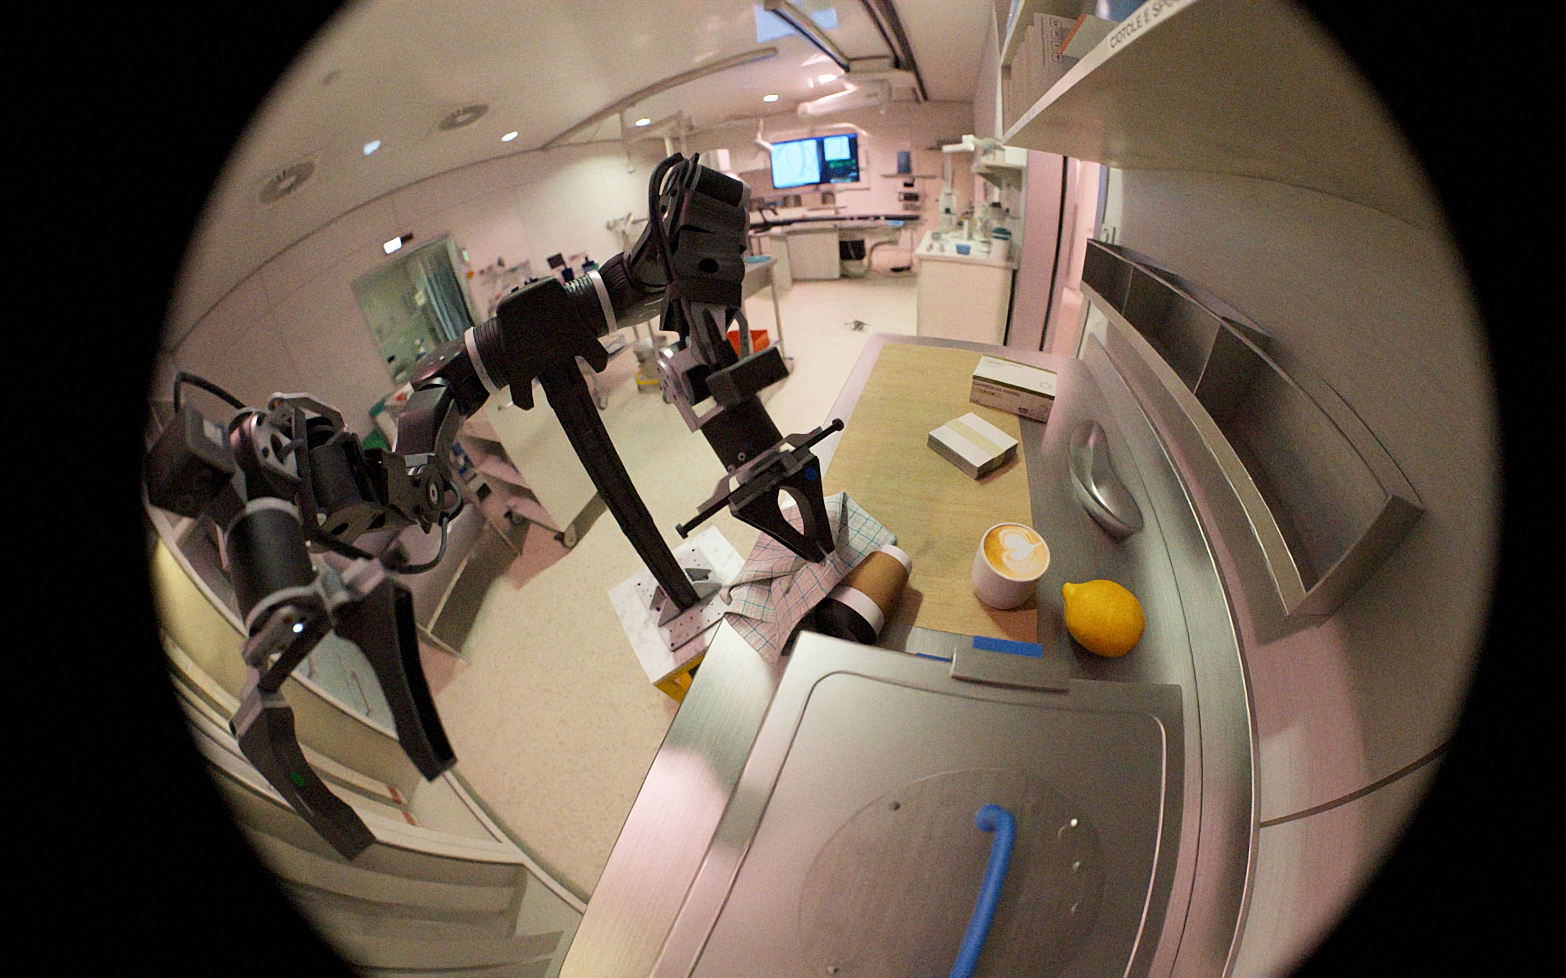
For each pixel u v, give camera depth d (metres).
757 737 0.193
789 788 0.169
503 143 2.249
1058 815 0.132
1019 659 0.207
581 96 2.055
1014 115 0.391
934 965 0.079
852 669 0.221
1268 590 0.192
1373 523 0.057
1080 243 4.048
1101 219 0.606
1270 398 0.207
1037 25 0.167
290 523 0.057
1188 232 0.311
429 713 0.088
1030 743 0.170
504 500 1.711
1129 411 0.543
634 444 2.262
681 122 2.687
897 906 0.111
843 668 0.222
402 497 0.189
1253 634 0.197
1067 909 0.087
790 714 0.202
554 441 1.446
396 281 3.701
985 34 1.595
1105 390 0.653
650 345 2.785
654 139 4.966
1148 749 0.144
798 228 4.399
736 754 0.285
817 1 1.278
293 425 0.074
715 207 0.294
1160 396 0.455
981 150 3.447
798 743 0.189
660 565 0.745
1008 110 0.447
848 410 0.670
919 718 0.194
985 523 0.459
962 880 0.117
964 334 2.076
